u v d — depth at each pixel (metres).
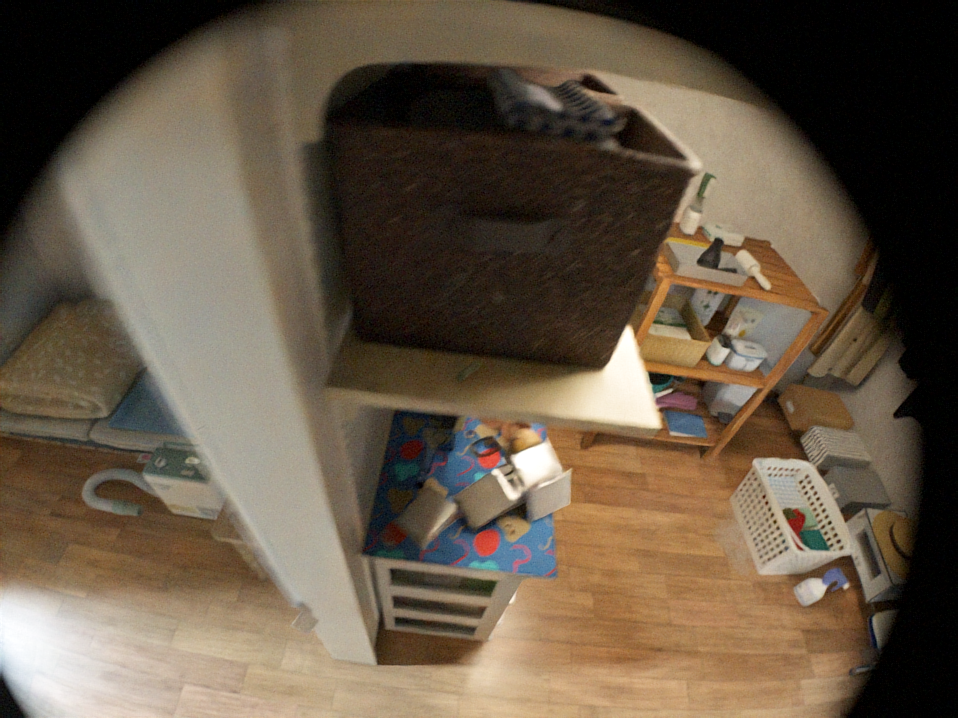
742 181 1.567
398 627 1.489
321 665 1.435
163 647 1.425
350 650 1.304
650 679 1.450
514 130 0.389
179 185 0.266
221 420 0.465
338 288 0.567
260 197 0.319
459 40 0.274
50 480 1.814
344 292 0.599
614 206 0.388
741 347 1.665
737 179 1.566
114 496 1.790
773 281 1.454
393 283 0.486
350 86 0.481
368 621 1.231
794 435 2.256
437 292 0.487
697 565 1.737
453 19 0.229
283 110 0.317
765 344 2.167
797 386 2.113
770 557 1.648
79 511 1.729
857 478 1.749
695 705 1.393
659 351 1.662
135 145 0.243
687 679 1.449
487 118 0.404
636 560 1.742
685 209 1.705
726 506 1.931
